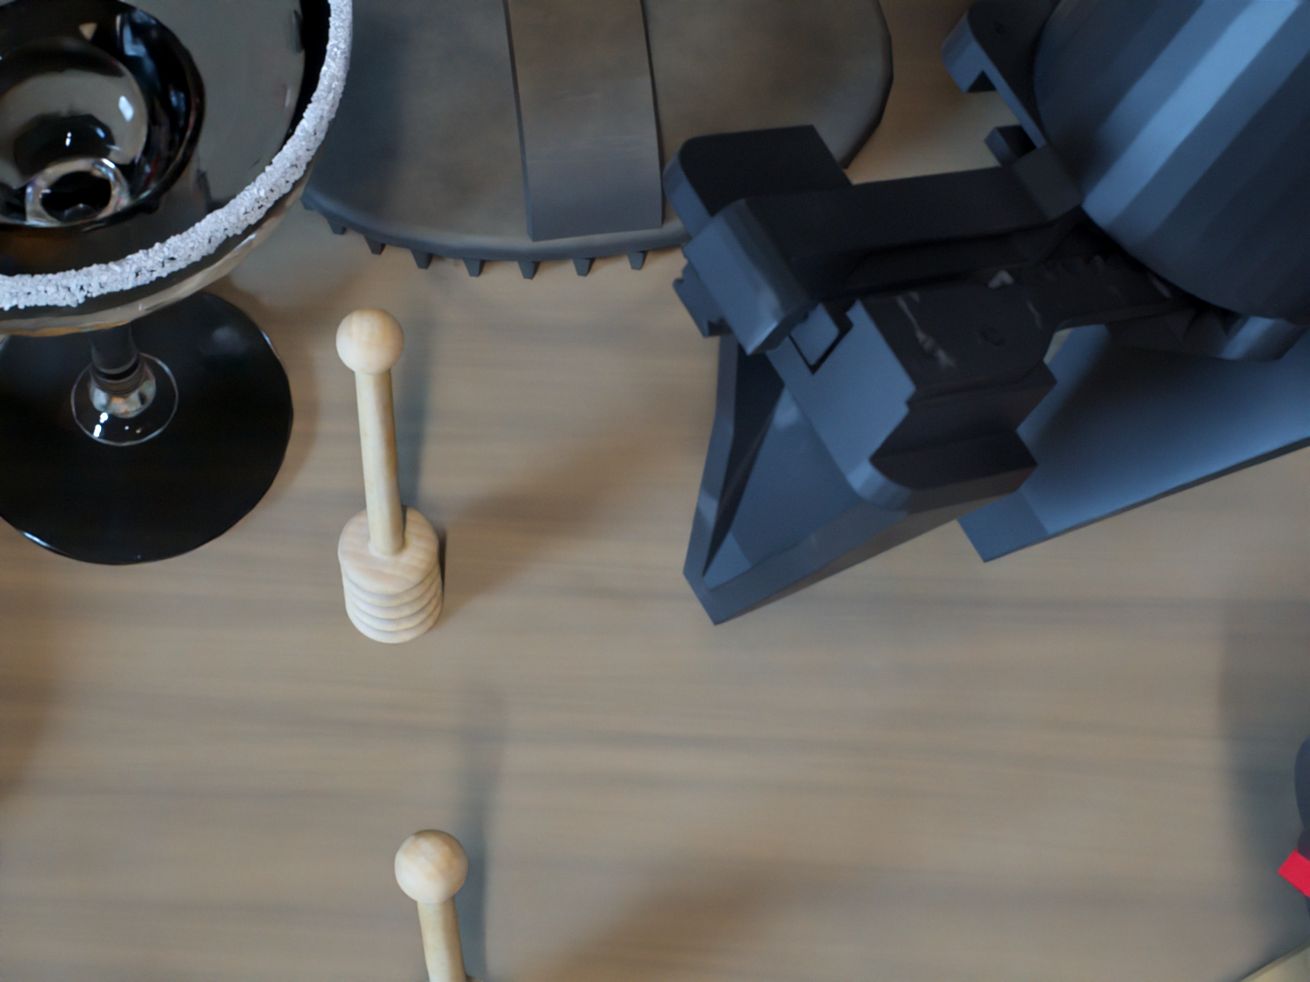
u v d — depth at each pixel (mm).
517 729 711
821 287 450
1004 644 722
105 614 722
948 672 718
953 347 453
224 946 688
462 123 761
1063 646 722
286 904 692
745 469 516
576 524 734
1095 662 720
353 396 748
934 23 797
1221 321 486
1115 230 469
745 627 723
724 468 513
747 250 437
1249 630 724
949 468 460
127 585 725
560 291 761
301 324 756
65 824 700
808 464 505
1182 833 702
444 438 743
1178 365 544
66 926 689
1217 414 540
